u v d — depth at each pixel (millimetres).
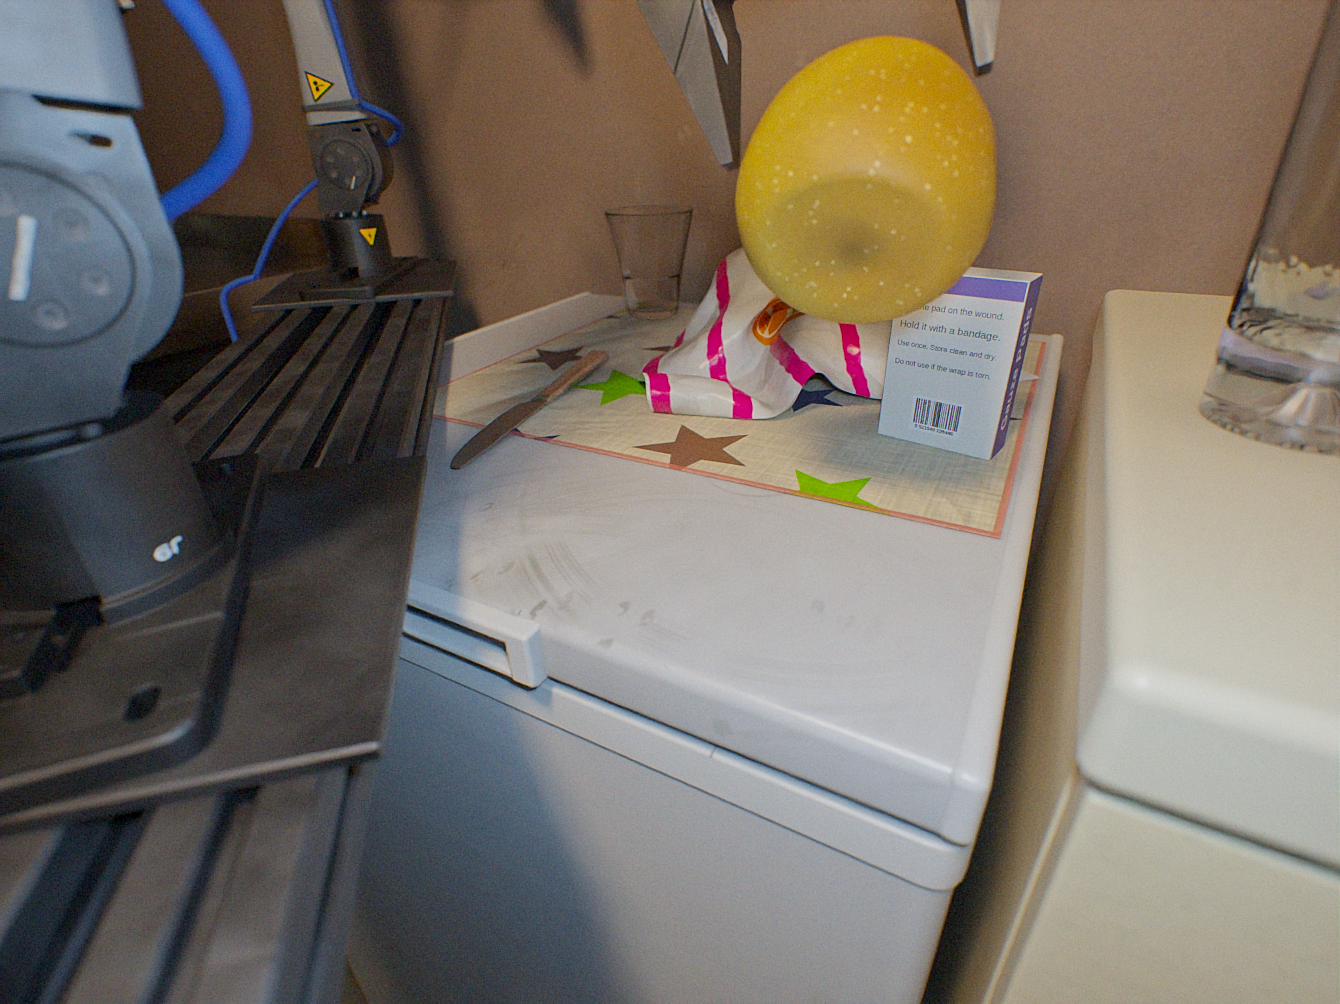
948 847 241
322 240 1125
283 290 719
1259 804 144
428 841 479
